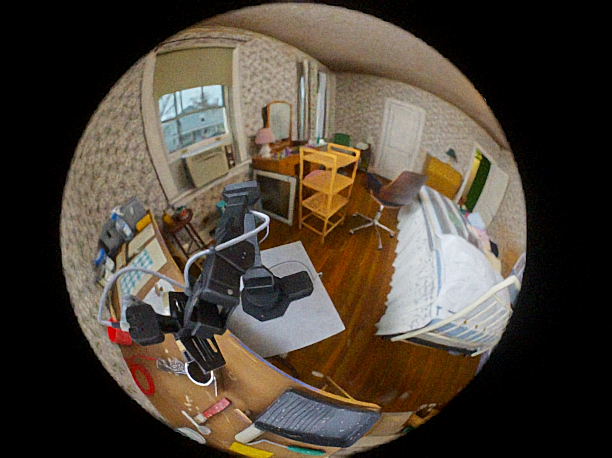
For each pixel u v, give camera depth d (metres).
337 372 0.669
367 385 0.531
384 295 1.100
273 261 0.663
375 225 1.582
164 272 0.421
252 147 1.581
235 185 0.360
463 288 0.340
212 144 1.192
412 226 1.231
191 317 0.122
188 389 0.137
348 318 0.991
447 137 1.360
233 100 0.983
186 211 1.066
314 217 1.907
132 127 0.354
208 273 0.144
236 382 0.201
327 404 0.141
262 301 0.448
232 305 0.156
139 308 0.083
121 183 0.499
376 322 0.930
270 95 1.297
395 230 1.722
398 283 1.022
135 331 0.058
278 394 0.186
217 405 0.122
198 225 1.411
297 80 1.418
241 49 0.515
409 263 0.990
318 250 1.514
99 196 0.313
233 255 0.186
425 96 1.073
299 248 0.718
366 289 1.167
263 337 0.419
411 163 2.425
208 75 0.565
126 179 0.533
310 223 1.822
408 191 0.957
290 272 0.621
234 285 0.156
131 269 0.081
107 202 0.412
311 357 0.781
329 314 0.482
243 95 1.038
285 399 0.160
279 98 1.433
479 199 1.391
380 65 0.904
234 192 0.325
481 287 0.244
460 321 0.283
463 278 0.355
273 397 0.178
